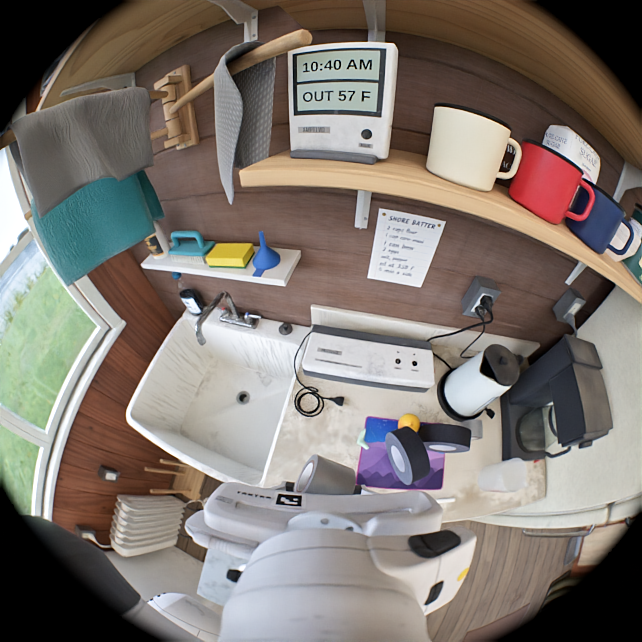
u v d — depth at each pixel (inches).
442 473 16.46
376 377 21.38
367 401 22.55
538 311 19.35
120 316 26.59
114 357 25.44
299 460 18.16
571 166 3.59
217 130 7.55
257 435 31.31
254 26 5.51
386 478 16.75
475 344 25.59
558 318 16.72
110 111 4.19
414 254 19.00
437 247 17.83
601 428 6.37
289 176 7.05
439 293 21.75
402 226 17.21
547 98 4.64
